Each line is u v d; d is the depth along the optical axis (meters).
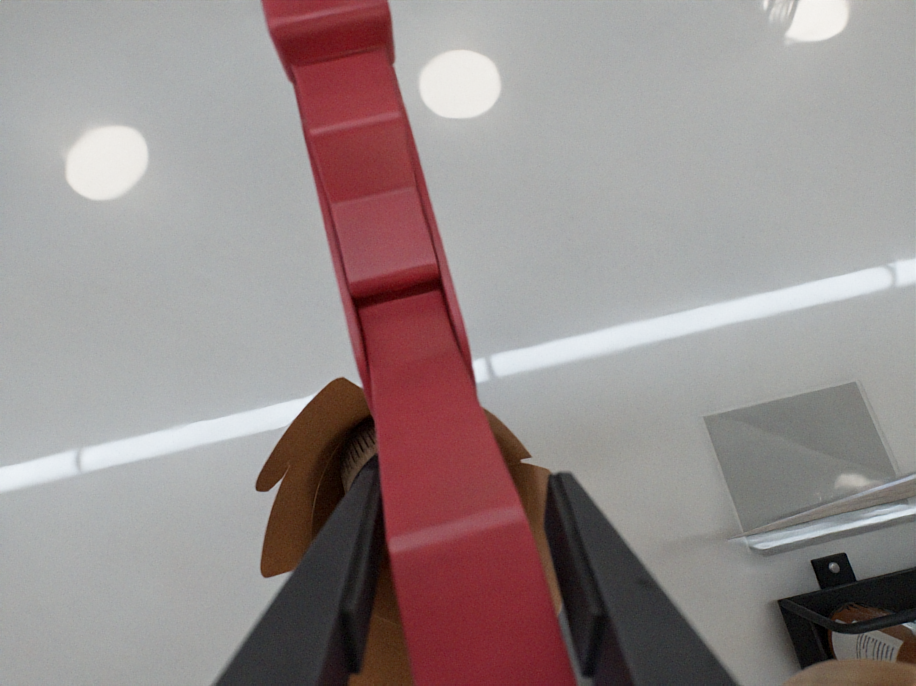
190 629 0.317
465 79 0.409
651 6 0.419
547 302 0.360
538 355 0.350
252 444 0.344
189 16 0.437
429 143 0.396
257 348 0.360
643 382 0.343
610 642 0.062
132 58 0.429
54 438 0.350
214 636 0.315
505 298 0.362
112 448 0.347
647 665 0.056
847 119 0.386
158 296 0.374
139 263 0.381
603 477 0.329
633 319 0.354
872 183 0.372
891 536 0.313
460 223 0.378
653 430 0.335
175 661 0.313
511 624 0.073
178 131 0.409
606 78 0.404
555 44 0.414
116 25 0.438
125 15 0.441
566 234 0.372
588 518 0.080
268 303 0.369
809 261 0.359
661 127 0.391
